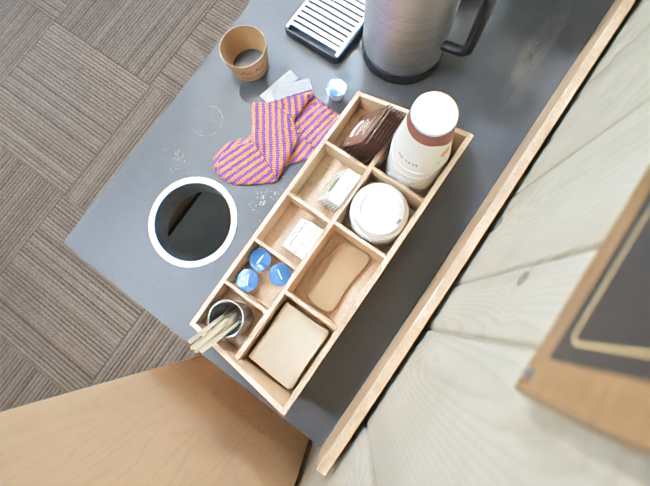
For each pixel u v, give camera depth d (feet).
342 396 2.295
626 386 0.468
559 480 0.563
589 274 0.716
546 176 1.758
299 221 2.435
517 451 0.696
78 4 6.358
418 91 2.581
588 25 2.586
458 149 2.058
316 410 2.291
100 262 2.522
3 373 5.425
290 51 2.688
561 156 1.727
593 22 2.587
